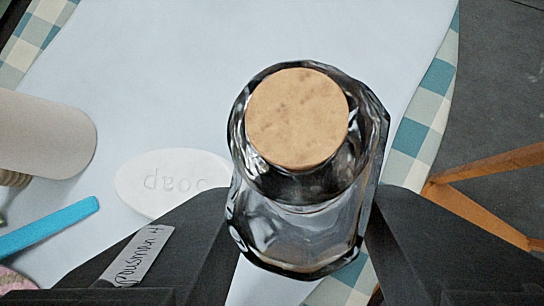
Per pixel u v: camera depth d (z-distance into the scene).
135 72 0.272
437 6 0.243
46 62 0.285
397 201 0.113
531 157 0.483
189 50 0.268
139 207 0.223
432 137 0.231
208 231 0.098
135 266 0.082
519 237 0.862
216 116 0.256
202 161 0.221
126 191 0.224
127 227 0.252
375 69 0.243
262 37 0.260
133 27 0.279
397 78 0.239
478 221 0.882
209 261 0.087
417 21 0.243
